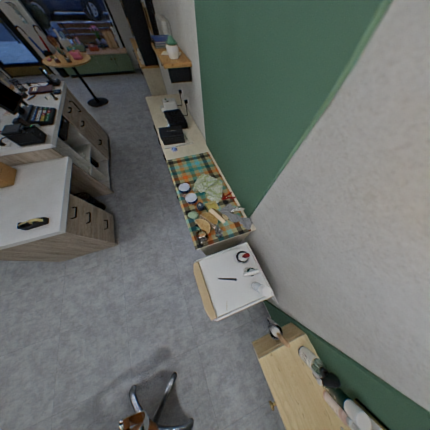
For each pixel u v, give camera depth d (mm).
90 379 1163
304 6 253
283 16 292
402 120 208
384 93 215
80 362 1208
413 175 217
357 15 200
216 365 1233
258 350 744
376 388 417
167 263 1618
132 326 1336
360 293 376
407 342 310
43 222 1014
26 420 1051
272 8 307
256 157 581
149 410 1097
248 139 589
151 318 1371
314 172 375
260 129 492
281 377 658
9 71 3493
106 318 1357
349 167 294
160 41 1010
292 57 304
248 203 846
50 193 1169
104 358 1225
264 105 433
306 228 481
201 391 1156
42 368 1182
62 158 1363
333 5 219
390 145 228
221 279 815
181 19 849
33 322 1321
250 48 404
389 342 349
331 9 222
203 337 1319
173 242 1737
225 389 1167
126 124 2852
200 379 1188
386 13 188
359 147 267
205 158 1228
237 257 812
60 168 1302
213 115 869
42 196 1152
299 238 536
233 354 1271
